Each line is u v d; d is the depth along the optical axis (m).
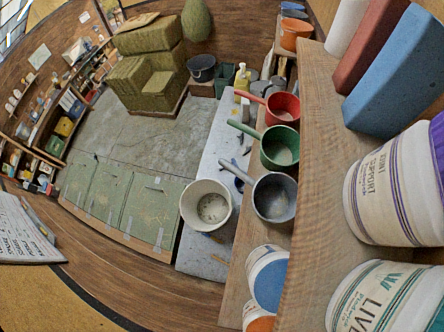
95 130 2.157
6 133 0.723
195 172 1.908
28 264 0.147
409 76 0.108
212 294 0.606
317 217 0.180
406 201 0.086
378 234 0.123
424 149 0.077
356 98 0.197
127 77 1.543
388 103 0.156
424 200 0.069
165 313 0.357
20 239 0.185
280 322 0.129
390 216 0.103
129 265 0.623
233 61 2.131
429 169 0.070
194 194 0.843
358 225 0.150
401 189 0.092
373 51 0.161
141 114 2.203
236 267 0.437
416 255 0.142
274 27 1.530
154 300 0.412
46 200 0.782
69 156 1.959
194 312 0.417
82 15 1.396
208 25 1.450
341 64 0.234
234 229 0.885
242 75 0.982
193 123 2.178
